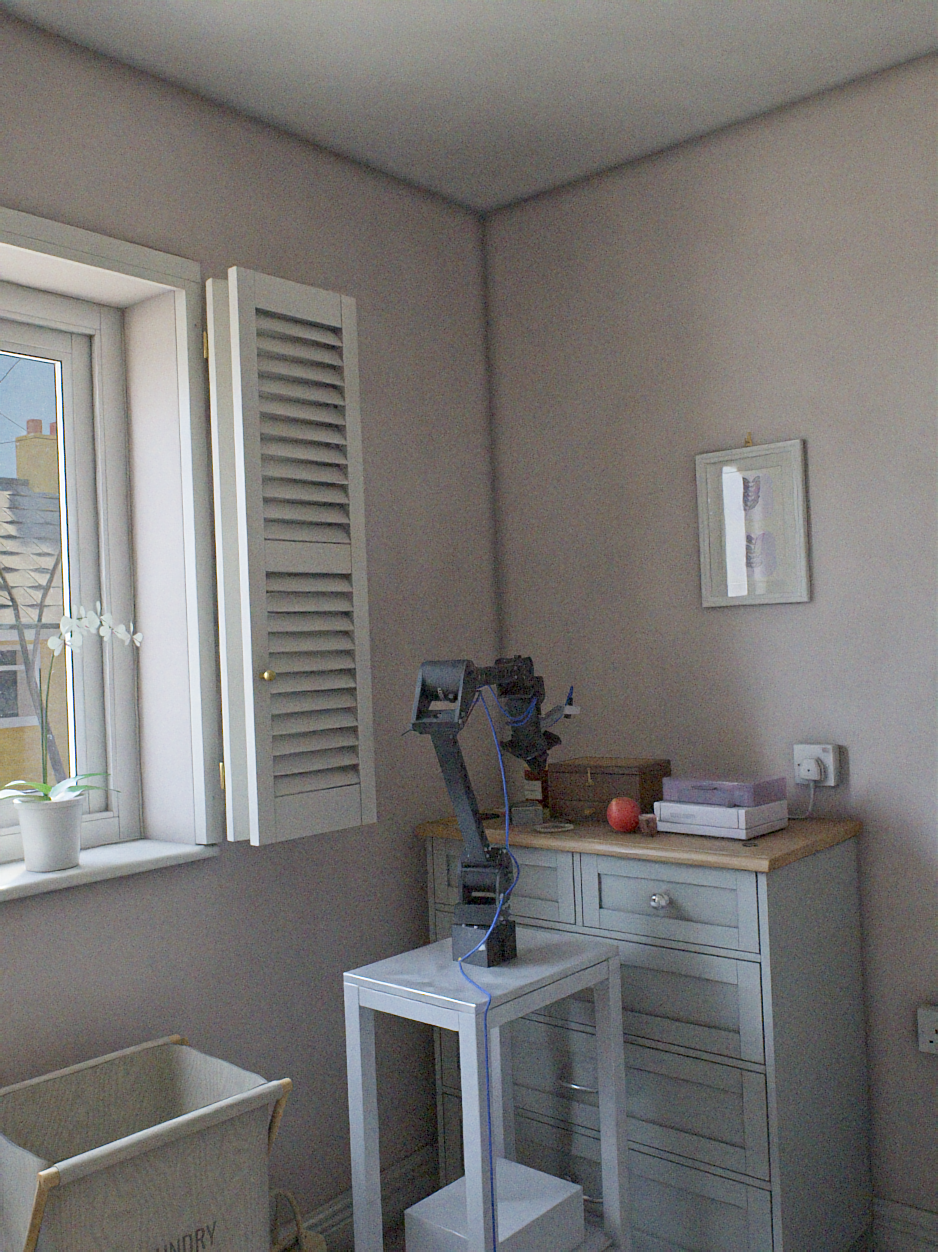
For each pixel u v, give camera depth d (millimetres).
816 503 2407
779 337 2454
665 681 2651
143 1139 1553
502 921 2007
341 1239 2432
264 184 2405
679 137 2568
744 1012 2040
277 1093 1714
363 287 2626
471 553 2893
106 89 2115
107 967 2042
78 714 2255
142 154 2171
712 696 2573
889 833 2318
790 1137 2041
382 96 2319
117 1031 2053
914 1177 2297
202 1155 1648
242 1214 1695
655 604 2665
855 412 2349
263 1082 1745
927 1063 2277
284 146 2454
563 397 2825
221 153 2319
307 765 2193
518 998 1857
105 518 2283
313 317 2246
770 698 2482
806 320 2414
